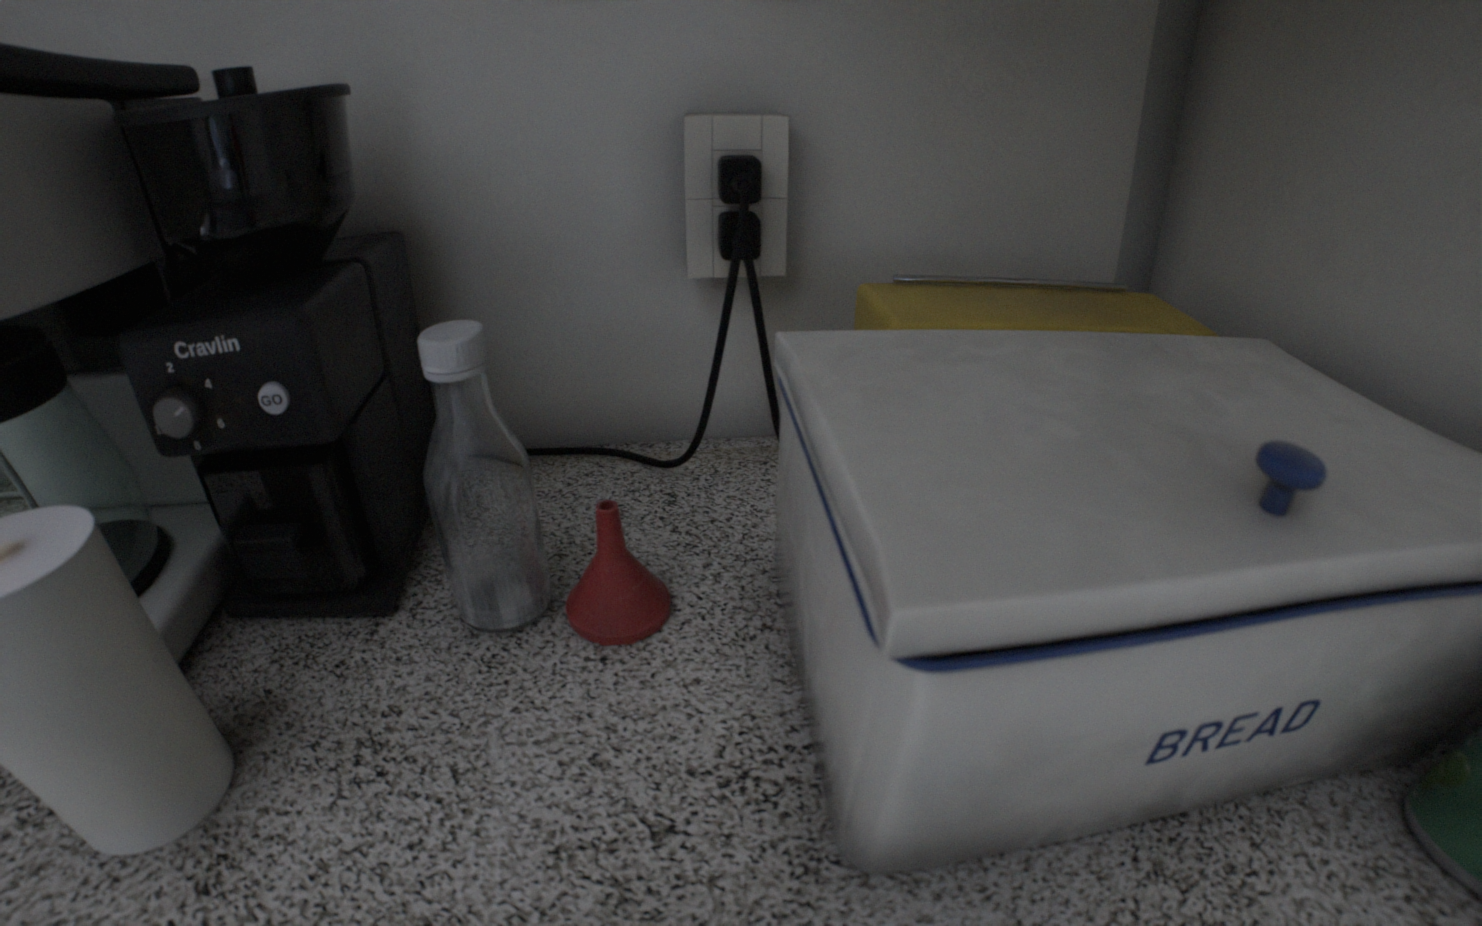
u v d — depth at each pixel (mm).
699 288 545
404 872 277
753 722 358
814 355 355
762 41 451
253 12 398
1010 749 238
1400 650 244
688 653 400
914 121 489
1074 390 325
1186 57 465
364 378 392
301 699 359
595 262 527
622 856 292
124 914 249
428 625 415
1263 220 424
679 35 445
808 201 516
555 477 559
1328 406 320
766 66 461
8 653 209
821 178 508
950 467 264
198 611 388
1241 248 450
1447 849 255
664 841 299
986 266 553
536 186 492
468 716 357
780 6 439
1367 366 355
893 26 450
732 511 519
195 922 247
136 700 252
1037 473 260
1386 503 240
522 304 538
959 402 311
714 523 507
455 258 513
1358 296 357
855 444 279
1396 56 325
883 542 225
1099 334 395
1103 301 479
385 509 418
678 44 448
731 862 290
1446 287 309
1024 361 354
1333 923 244
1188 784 275
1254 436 289
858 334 381
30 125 270
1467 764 251
